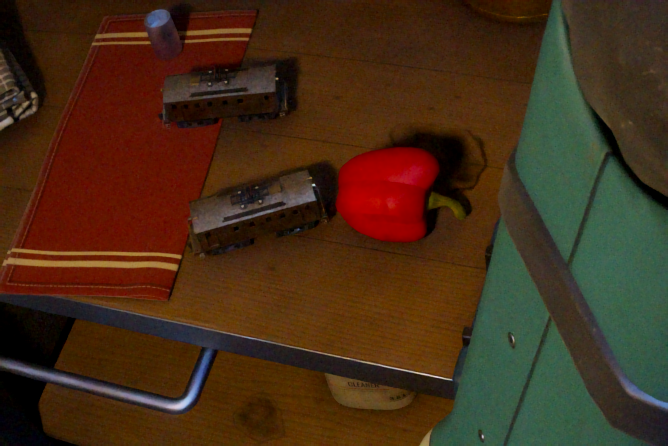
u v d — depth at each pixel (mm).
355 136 964
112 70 1057
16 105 1025
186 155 980
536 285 232
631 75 156
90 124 1021
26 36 1115
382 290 875
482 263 875
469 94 971
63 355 1731
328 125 976
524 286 244
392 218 852
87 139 1011
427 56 1004
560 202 214
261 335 871
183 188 960
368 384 1518
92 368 1710
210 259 917
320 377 1641
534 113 215
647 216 180
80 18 1115
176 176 968
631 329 196
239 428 1615
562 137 205
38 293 922
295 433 1598
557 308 223
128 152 993
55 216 966
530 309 244
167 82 958
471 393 303
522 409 265
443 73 990
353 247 901
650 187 193
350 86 998
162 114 987
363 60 1013
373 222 863
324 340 859
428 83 986
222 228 877
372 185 850
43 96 1058
